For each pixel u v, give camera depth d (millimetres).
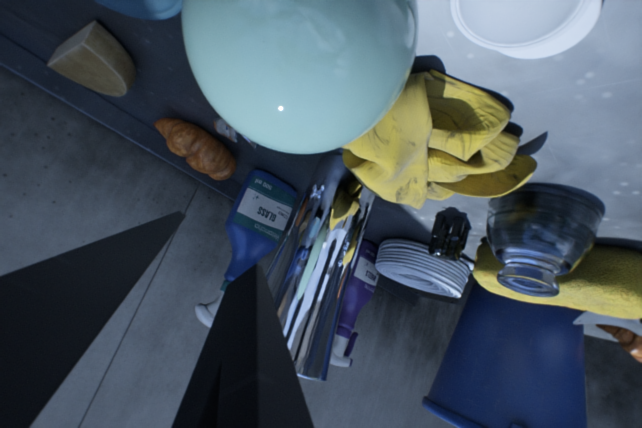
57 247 518
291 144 176
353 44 140
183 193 639
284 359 59
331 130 167
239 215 546
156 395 619
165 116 517
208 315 523
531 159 295
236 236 546
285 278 386
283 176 572
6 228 479
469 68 244
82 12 348
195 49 156
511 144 279
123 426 586
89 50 350
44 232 507
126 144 574
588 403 1301
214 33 143
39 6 366
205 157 496
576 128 259
